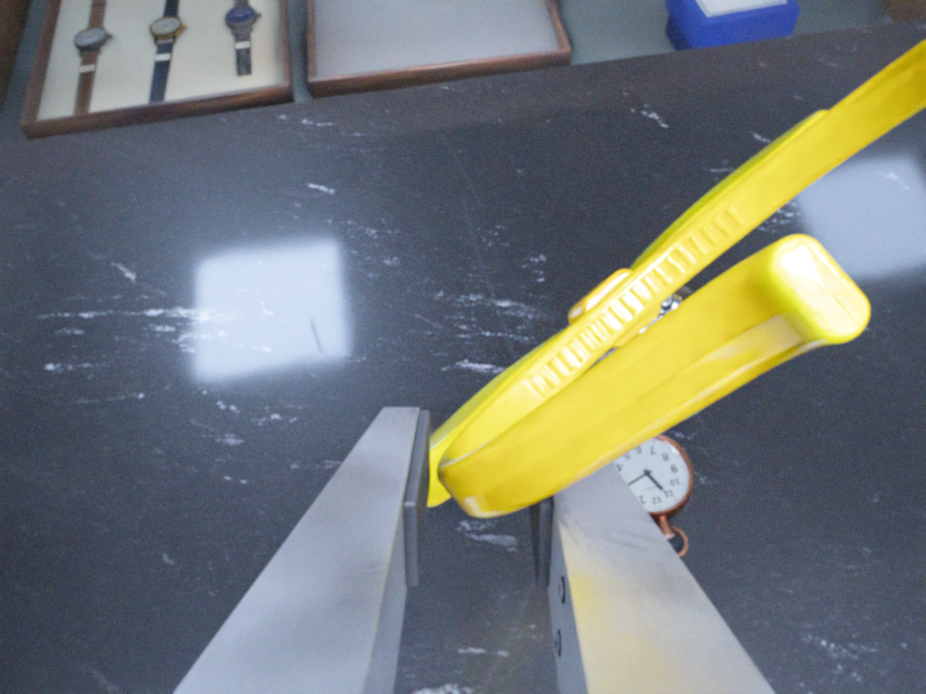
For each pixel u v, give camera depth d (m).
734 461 0.388
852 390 0.408
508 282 0.456
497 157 0.514
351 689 0.076
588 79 0.554
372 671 0.082
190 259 0.476
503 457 0.109
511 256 0.467
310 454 0.400
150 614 0.358
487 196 0.495
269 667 0.079
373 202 0.496
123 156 0.530
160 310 0.455
